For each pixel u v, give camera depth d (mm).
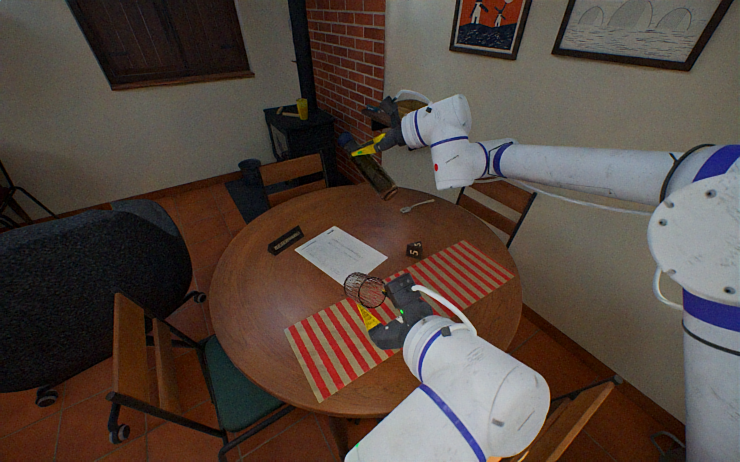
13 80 1953
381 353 784
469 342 367
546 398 322
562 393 1425
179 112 2544
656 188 440
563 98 1192
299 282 982
